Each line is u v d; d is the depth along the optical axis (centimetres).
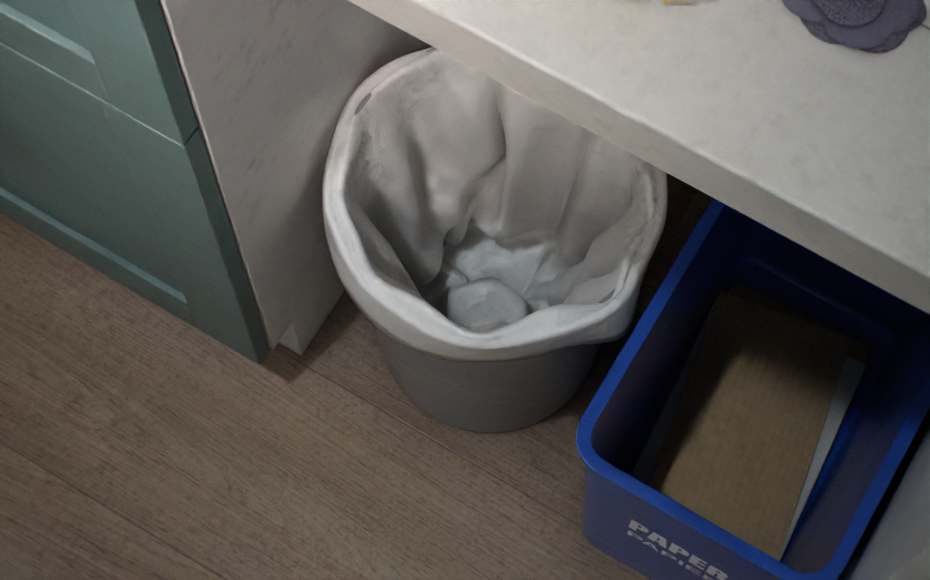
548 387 140.4
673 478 149.3
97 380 153.7
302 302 144.8
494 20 64.4
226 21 99.4
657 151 64.4
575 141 137.3
